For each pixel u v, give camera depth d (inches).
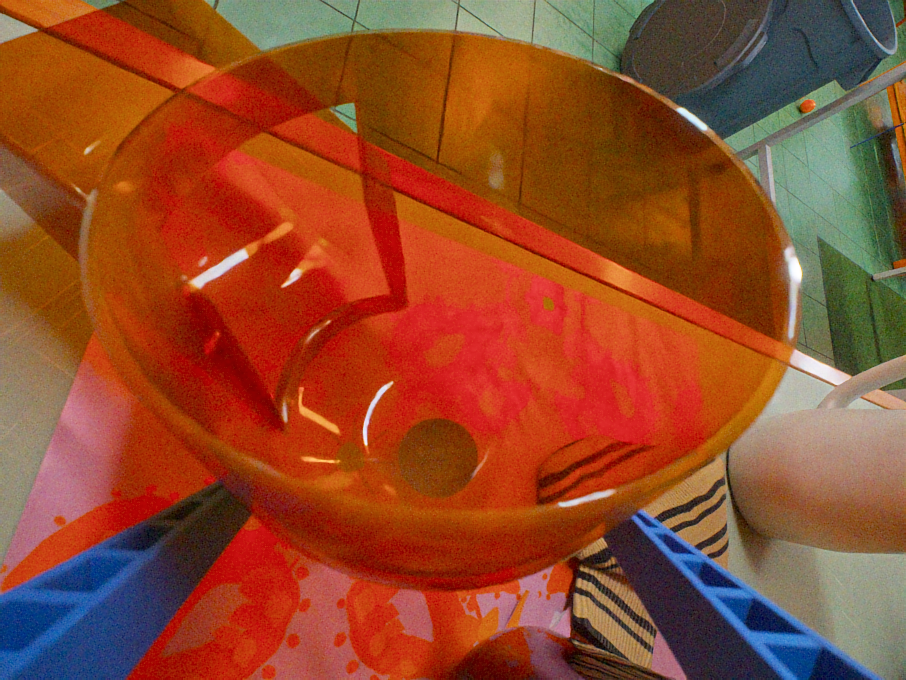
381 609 7.10
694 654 3.20
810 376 16.28
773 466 11.49
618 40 83.39
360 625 6.90
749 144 103.31
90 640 2.54
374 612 7.04
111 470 5.77
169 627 5.75
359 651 6.82
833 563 14.45
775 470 11.43
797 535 11.45
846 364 105.56
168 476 6.05
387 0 57.09
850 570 14.90
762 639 2.76
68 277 5.97
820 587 13.78
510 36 67.95
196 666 5.81
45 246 5.92
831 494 10.51
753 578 12.19
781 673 2.48
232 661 6.01
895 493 9.73
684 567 3.50
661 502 9.63
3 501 5.26
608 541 4.78
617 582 9.24
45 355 5.70
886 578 16.05
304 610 6.56
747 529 12.50
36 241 5.88
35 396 5.58
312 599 6.64
